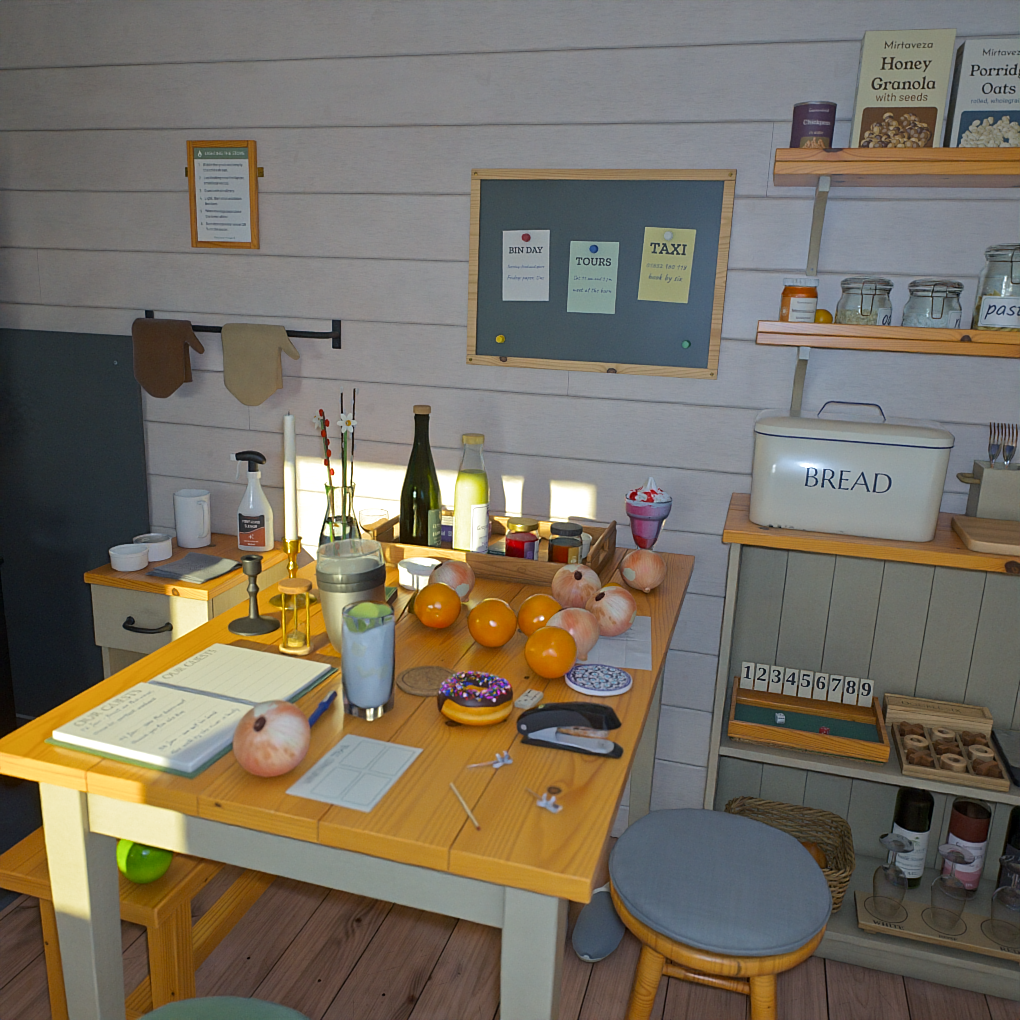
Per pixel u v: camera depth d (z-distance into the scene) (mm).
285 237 2127
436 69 1939
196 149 2129
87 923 1168
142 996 1506
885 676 1950
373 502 2220
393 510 2210
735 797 2058
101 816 1132
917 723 1877
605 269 1925
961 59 1581
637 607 1666
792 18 1728
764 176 1804
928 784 1683
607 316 1947
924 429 1578
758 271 1851
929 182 1651
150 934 1373
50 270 2332
